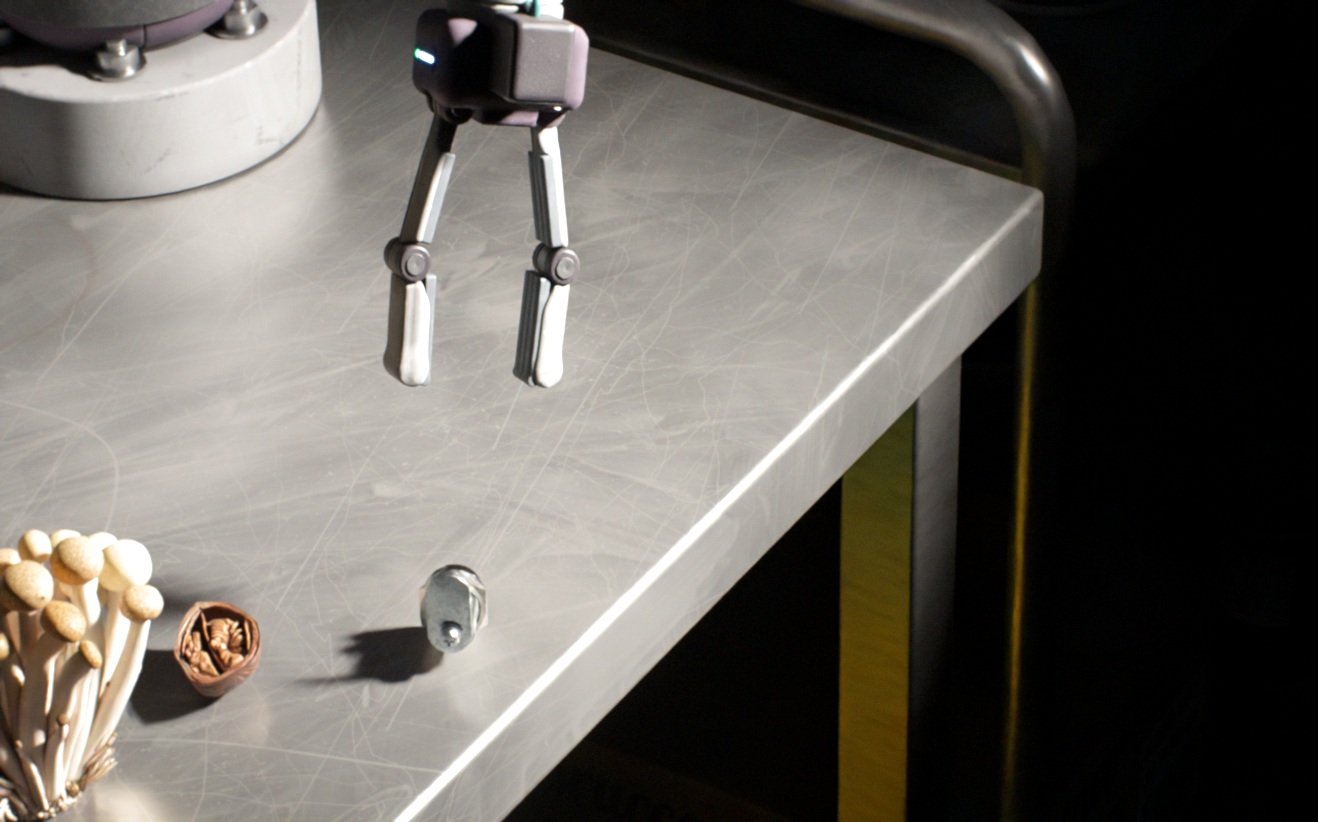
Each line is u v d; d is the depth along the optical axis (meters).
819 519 2.188
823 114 1.640
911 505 1.522
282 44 1.507
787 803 1.970
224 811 1.172
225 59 1.494
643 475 1.323
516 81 1.159
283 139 1.525
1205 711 2.172
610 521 1.300
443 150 1.187
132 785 1.184
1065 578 2.133
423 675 1.229
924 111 1.647
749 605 2.118
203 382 1.382
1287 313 3.061
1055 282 1.577
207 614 1.238
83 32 1.480
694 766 1.998
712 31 1.715
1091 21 1.714
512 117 1.188
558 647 1.240
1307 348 3.016
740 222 1.470
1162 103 1.636
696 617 1.312
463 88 1.174
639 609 1.271
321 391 1.375
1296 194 3.222
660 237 1.462
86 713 1.163
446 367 1.386
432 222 1.191
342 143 1.531
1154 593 2.119
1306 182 3.239
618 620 1.259
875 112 1.632
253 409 1.366
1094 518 2.375
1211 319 3.056
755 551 1.339
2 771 1.154
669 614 1.292
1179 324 3.051
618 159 1.515
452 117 1.184
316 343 1.402
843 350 1.389
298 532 1.299
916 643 1.561
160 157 1.488
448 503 1.312
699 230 1.466
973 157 1.601
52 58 1.499
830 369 1.379
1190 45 1.681
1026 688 1.692
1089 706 2.033
